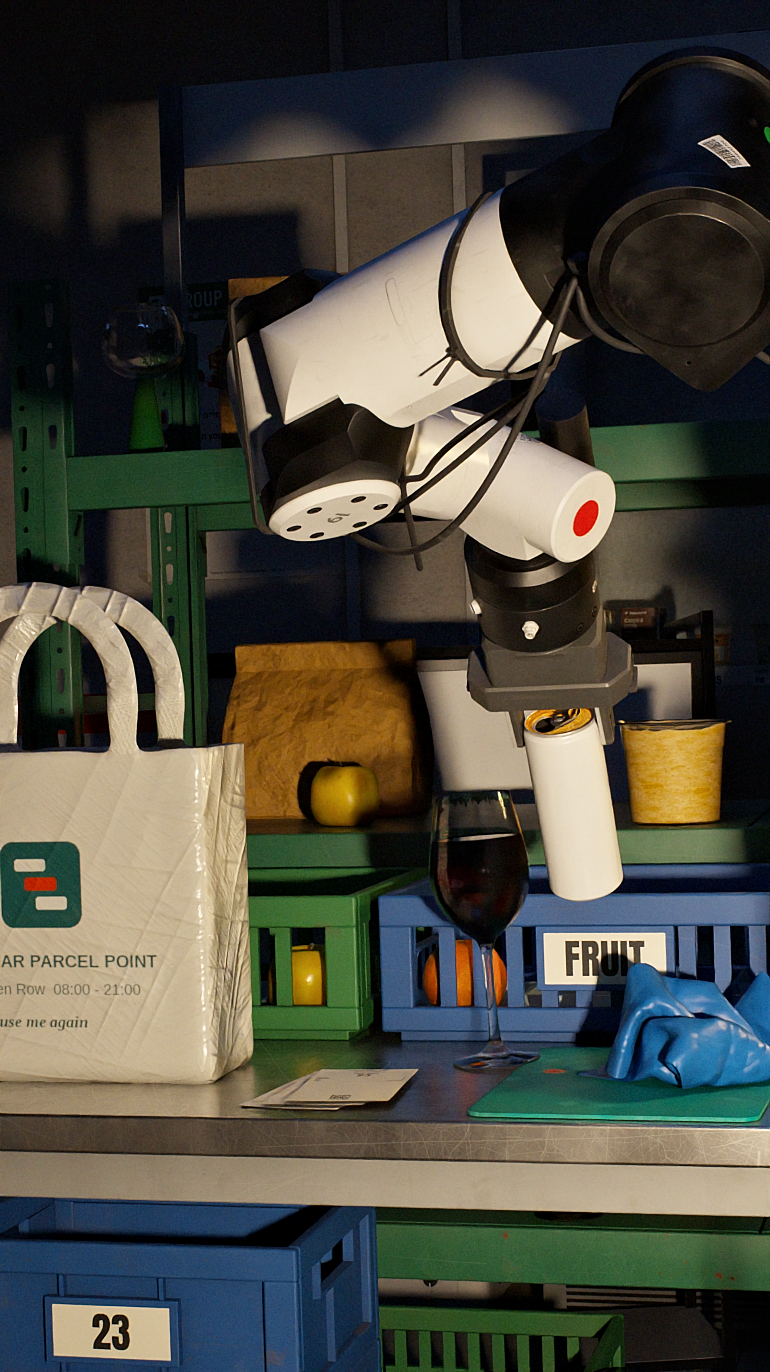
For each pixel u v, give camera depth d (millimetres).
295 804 2605
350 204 4529
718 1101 1686
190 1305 1934
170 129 2825
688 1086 1722
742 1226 2286
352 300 1229
